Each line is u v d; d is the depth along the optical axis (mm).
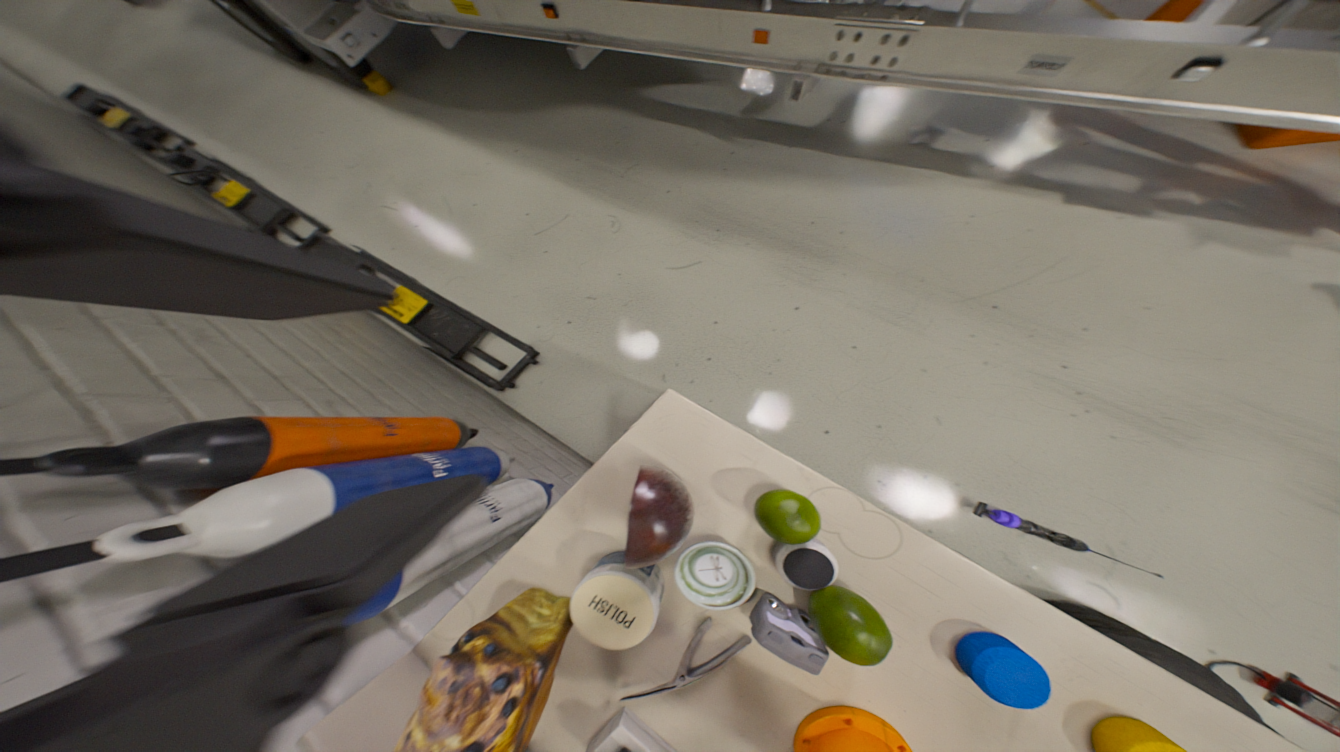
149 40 2595
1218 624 915
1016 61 857
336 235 1797
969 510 1064
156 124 2244
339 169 1908
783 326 1291
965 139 1335
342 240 1782
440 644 373
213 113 2237
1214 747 260
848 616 267
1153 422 1036
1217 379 1033
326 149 1965
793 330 1281
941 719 290
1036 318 1153
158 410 508
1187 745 263
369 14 1557
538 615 326
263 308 57
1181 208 1153
